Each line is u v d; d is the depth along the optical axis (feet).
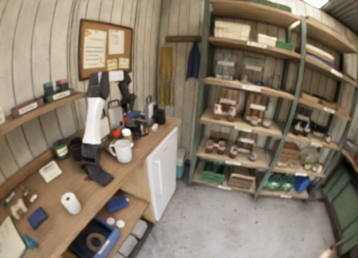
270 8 2.195
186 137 6.096
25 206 0.772
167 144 3.381
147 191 2.915
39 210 0.880
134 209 2.849
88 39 2.067
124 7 2.588
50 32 1.210
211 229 3.652
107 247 1.699
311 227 2.882
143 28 3.688
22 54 0.863
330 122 3.570
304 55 2.419
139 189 2.992
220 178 5.270
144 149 2.513
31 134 1.406
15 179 0.971
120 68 3.321
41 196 1.104
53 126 1.878
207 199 4.798
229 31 3.185
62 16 1.257
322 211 3.329
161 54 4.734
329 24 2.110
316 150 4.092
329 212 2.972
